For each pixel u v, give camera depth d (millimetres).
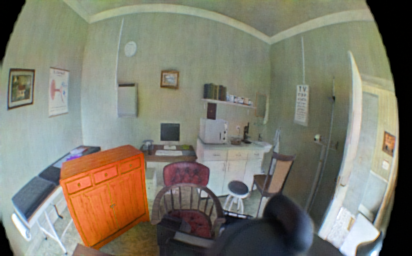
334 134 1014
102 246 914
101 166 931
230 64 2249
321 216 1093
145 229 1437
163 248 122
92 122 1908
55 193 669
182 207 1954
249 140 2526
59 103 1106
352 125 444
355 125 478
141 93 2040
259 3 1307
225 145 2042
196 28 1965
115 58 1773
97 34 1531
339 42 614
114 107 1972
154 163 2366
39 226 426
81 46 1389
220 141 2032
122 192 1174
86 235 761
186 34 1960
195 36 2000
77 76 1497
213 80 2257
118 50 1739
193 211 1207
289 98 1973
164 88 2111
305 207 1394
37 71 479
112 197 1064
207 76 2218
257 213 1730
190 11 1833
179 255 95
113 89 1896
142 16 1693
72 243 767
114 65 1800
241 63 2286
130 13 1614
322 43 964
